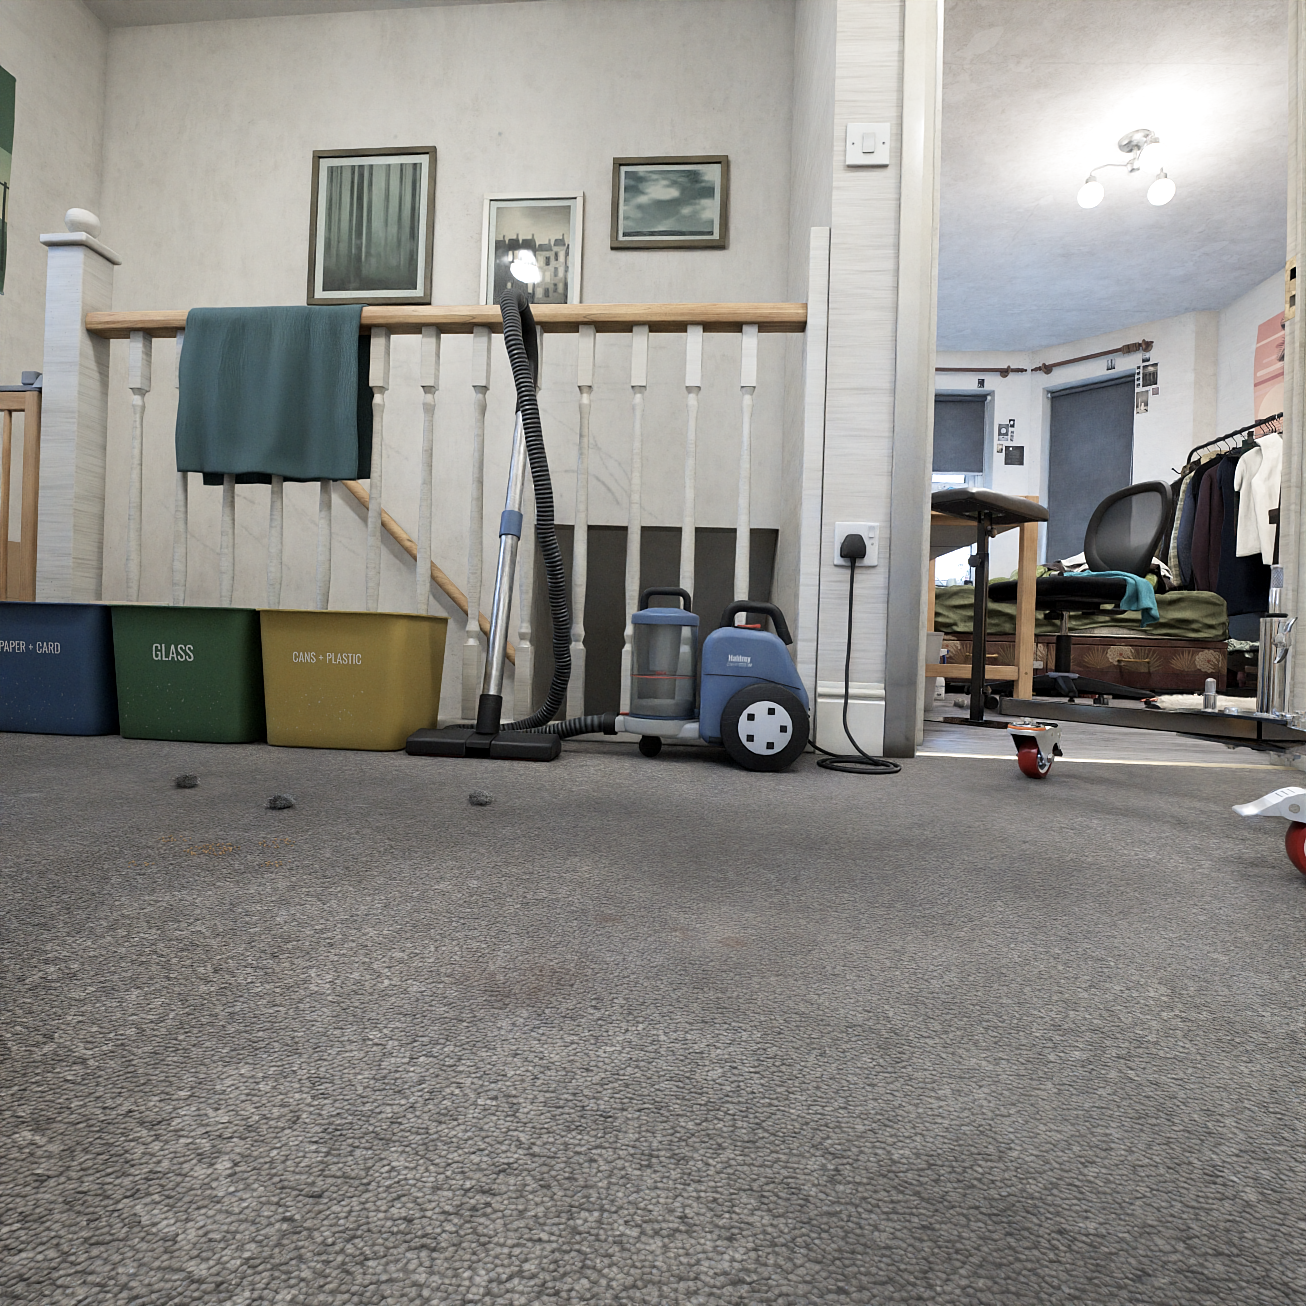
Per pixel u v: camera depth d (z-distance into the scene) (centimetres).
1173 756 161.9
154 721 137.2
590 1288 24.0
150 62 265.7
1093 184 316.2
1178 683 373.1
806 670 151.1
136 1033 38.2
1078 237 386.4
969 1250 26.0
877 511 149.1
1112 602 274.7
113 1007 40.8
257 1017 40.4
